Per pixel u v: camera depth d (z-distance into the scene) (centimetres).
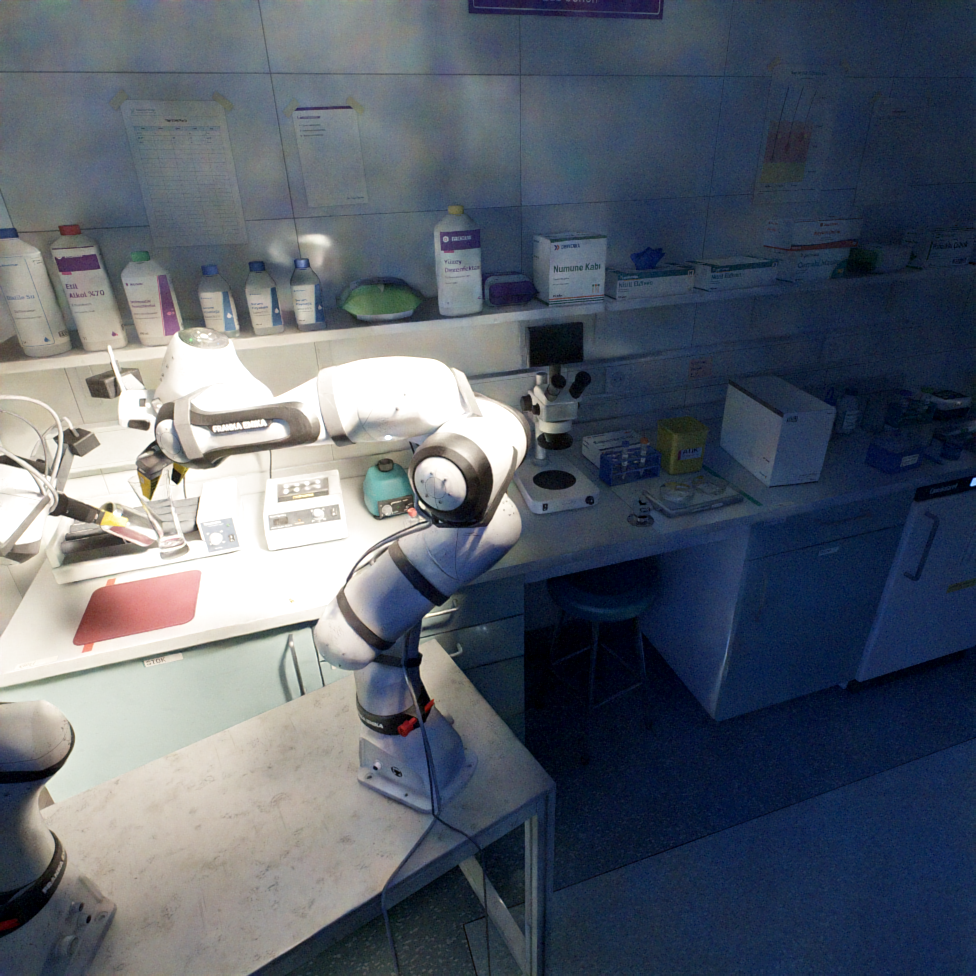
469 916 160.1
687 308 198.6
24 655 120.9
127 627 127.1
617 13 155.2
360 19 140.0
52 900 81.7
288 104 142.5
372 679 99.4
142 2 127.6
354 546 152.2
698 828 179.3
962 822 178.5
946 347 241.9
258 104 141.0
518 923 158.3
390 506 160.5
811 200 194.7
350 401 78.4
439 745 104.7
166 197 143.1
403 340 174.8
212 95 137.8
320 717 120.4
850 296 216.6
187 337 87.8
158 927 87.6
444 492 71.3
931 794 186.5
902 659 217.2
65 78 129.1
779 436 165.5
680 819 181.9
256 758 112.4
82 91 130.8
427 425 77.6
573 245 151.2
